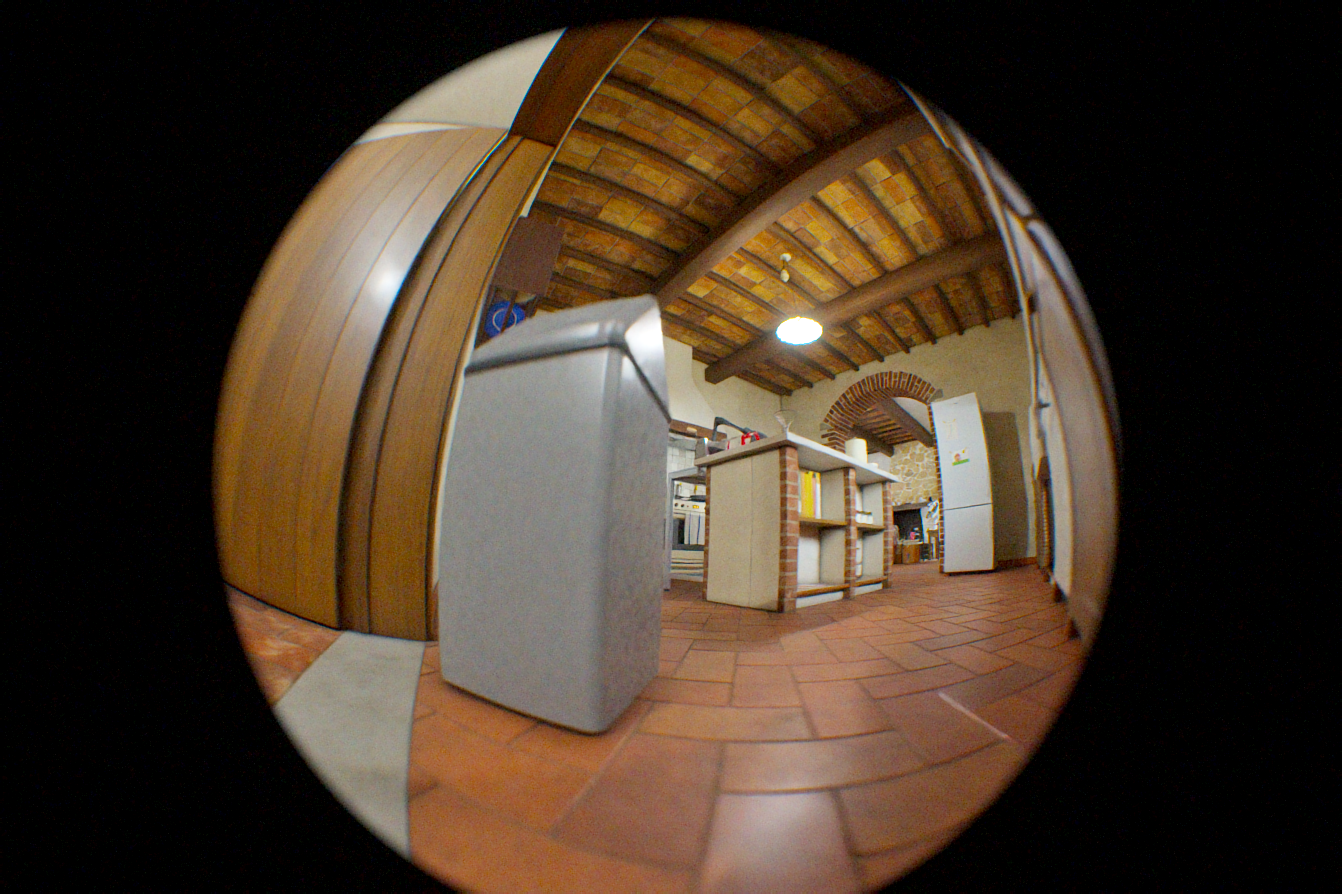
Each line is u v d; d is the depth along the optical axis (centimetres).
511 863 14.7
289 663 28.7
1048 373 51.0
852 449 237.8
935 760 26.2
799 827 22.0
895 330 373.1
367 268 68.1
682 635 122.5
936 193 159.1
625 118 153.9
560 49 53.8
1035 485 175.6
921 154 128.2
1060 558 65.0
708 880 15.6
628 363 58.6
